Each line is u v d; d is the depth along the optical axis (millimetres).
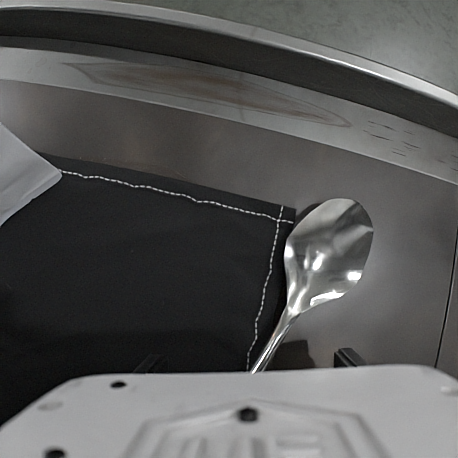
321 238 185
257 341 181
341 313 187
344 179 193
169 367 177
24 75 225
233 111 233
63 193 180
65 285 176
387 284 190
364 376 82
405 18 1174
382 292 189
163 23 200
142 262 180
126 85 230
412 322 189
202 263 182
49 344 173
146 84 231
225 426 63
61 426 61
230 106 233
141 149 186
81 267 178
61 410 69
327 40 1135
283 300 185
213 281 182
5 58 225
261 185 189
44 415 66
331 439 55
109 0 198
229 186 188
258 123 234
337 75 215
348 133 238
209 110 232
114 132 186
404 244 193
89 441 55
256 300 183
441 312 191
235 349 180
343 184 193
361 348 186
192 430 61
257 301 183
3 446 52
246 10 1123
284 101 237
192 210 184
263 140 192
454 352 190
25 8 194
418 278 192
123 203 182
